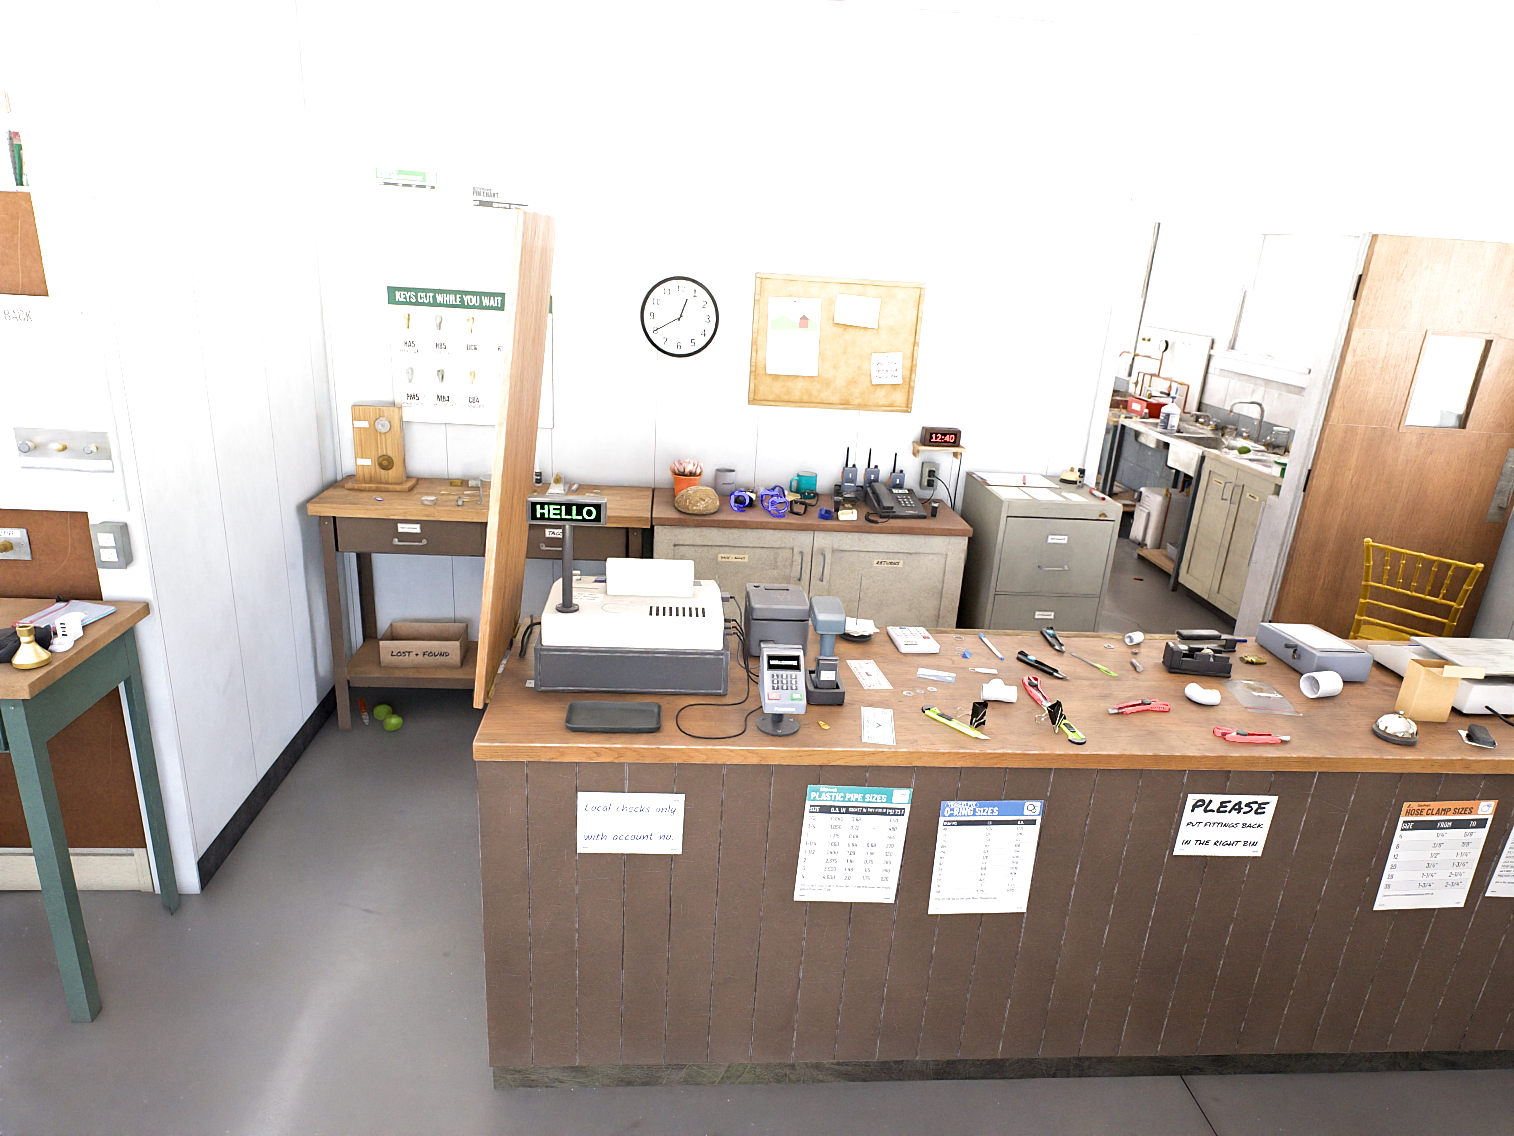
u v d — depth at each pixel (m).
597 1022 2.067
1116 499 7.084
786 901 2.000
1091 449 3.920
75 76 2.034
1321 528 4.066
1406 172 3.662
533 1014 2.046
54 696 2.079
